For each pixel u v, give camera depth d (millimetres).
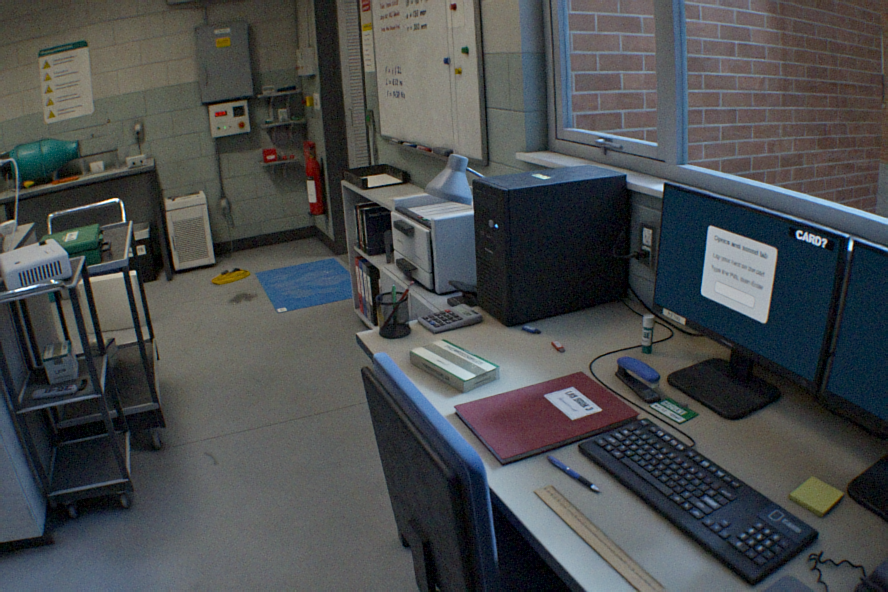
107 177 4223
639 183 1687
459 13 2393
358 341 1728
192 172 4957
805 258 1067
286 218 5393
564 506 1024
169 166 4865
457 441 955
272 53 4914
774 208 1394
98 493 2073
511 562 1275
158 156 4803
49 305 2865
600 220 1723
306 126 5181
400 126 3208
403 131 3184
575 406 1292
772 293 1154
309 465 2450
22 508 1790
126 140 4656
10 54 4022
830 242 1006
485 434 1222
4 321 2019
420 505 1113
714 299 1306
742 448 1118
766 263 1159
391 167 3439
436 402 1378
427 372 1508
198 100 4797
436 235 2000
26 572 1790
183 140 4848
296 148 5245
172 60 4609
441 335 1695
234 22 4599
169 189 4921
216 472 2411
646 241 1671
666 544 912
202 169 4984
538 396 1341
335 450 2542
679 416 1242
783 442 1115
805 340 1087
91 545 1965
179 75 4671
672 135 1668
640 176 1776
